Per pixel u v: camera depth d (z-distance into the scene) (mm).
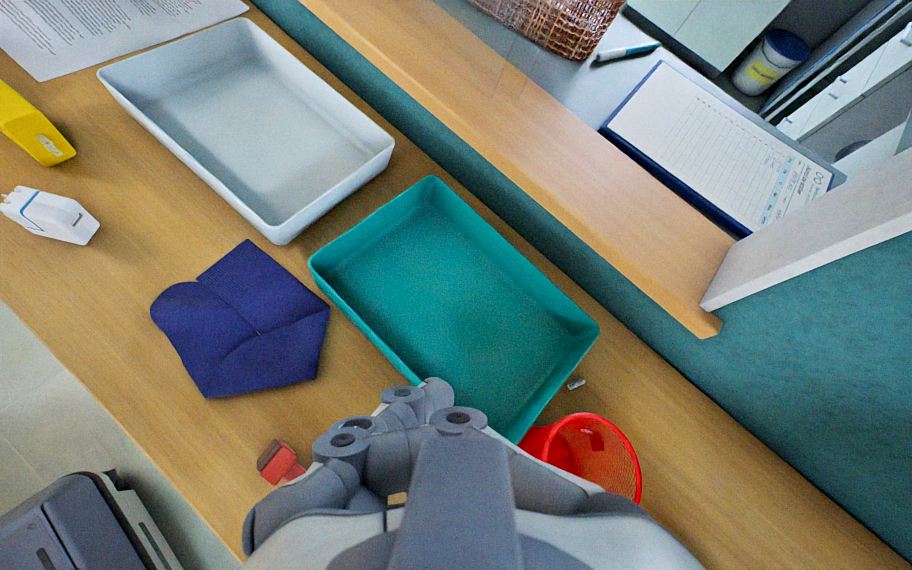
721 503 441
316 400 394
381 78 530
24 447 1037
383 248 479
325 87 510
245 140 500
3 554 765
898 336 326
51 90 473
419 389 172
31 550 773
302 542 68
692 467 451
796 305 359
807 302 351
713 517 433
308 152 513
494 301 482
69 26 505
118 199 435
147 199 443
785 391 424
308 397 393
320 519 73
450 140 518
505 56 576
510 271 490
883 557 457
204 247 434
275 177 487
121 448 1073
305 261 453
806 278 340
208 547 1026
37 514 795
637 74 631
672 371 499
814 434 435
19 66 477
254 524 85
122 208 432
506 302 485
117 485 983
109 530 843
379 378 416
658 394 481
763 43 2353
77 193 429
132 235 422
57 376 1112
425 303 461
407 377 402
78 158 445
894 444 387
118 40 522
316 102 540
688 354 479
